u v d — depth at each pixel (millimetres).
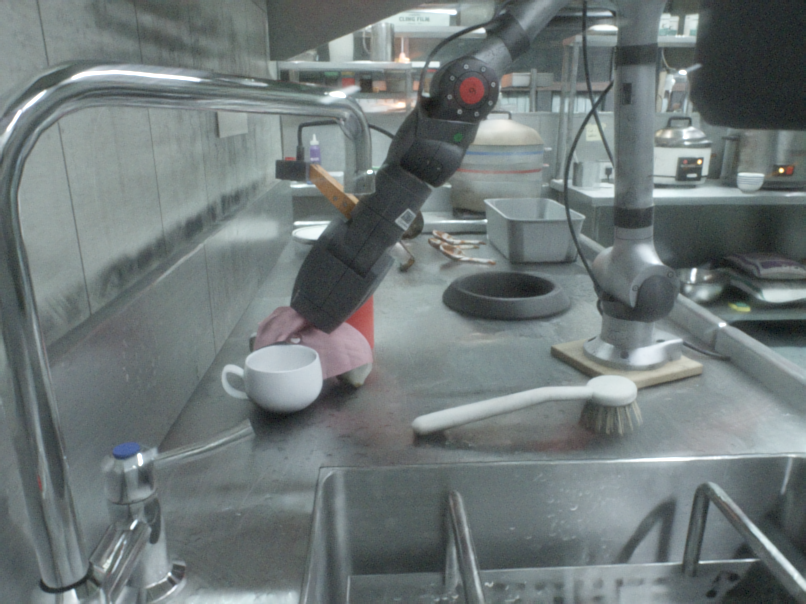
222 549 474
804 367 2961
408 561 617
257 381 650
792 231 3710
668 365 780
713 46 86
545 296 1007
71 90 276
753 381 766
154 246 667
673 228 3660
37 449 292
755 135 3026
